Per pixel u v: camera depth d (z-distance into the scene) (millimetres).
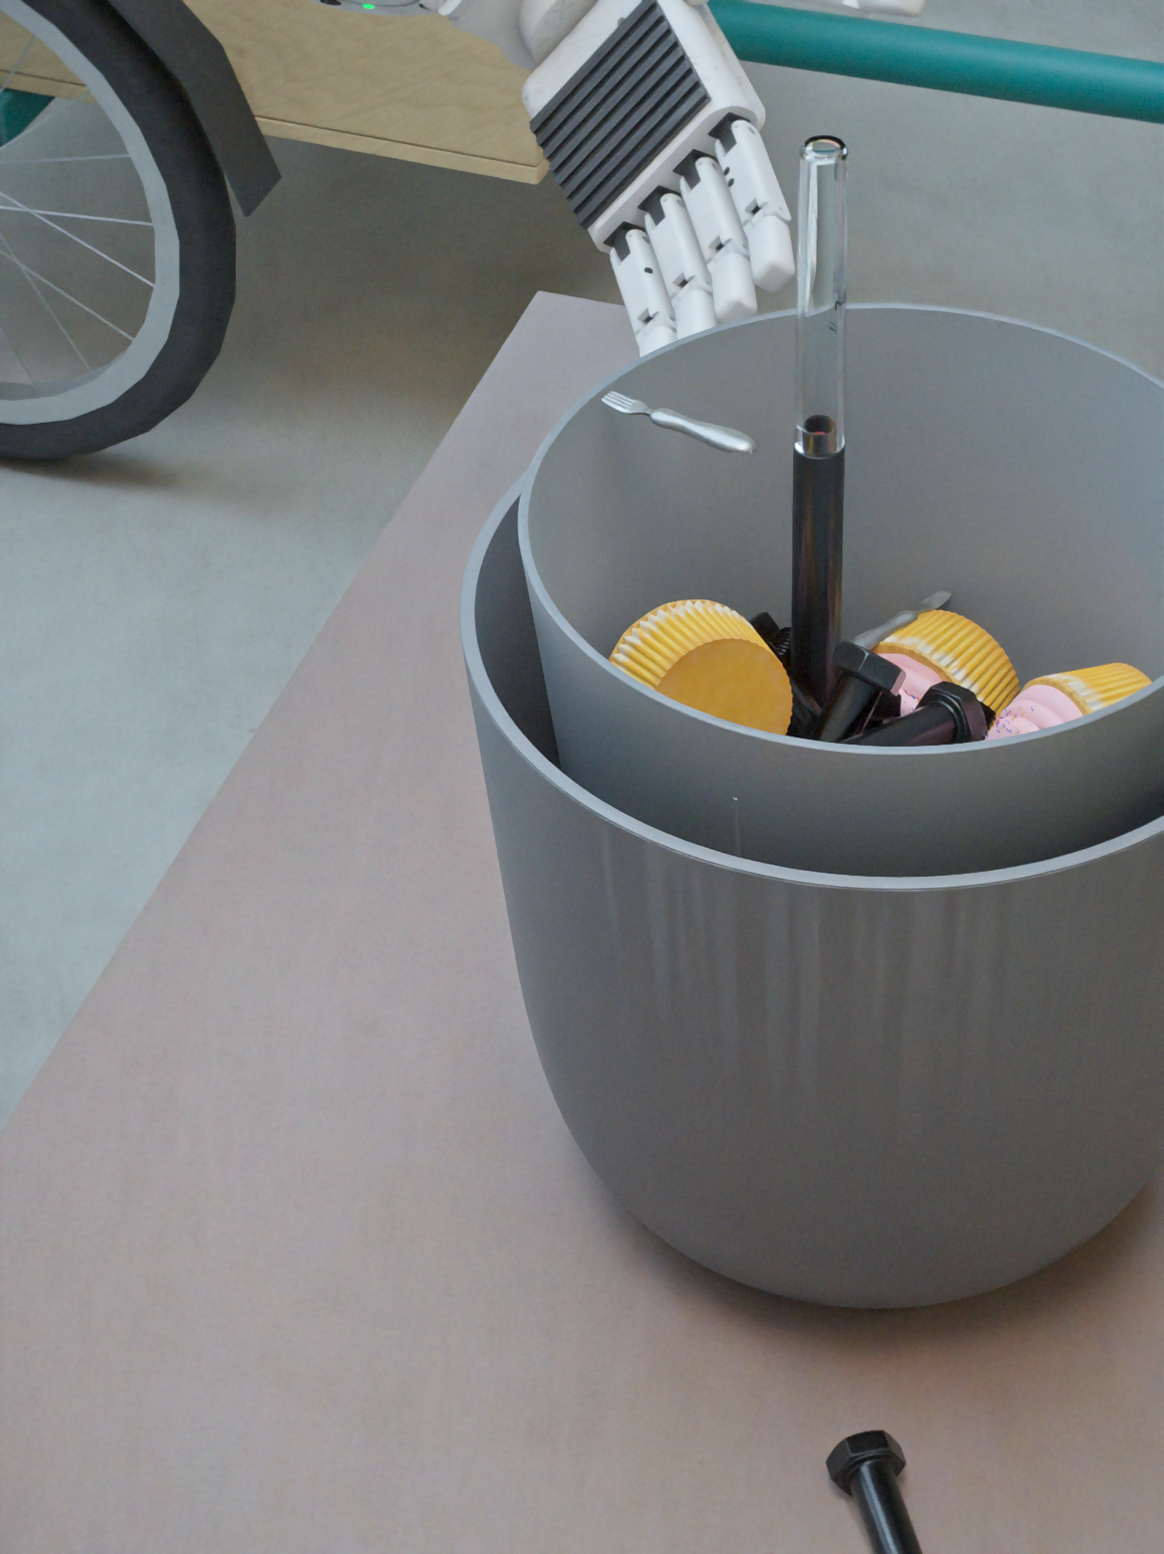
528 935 1174
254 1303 1258
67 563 2733
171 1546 1180
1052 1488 1187
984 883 1044
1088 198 3082
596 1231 1279
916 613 1256
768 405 1227
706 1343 1239
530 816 1113
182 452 2838
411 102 2558
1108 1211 1212
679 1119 1156
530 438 1647
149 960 1392
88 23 2500
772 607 1276
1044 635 1262
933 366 1220
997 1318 1243
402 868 1428
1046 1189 1167
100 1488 1199
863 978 1073
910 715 1185
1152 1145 1197
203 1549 1178
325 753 1483
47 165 3176
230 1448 1210
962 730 1192
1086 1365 1226
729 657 1172
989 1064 1107
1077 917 1067
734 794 1066
